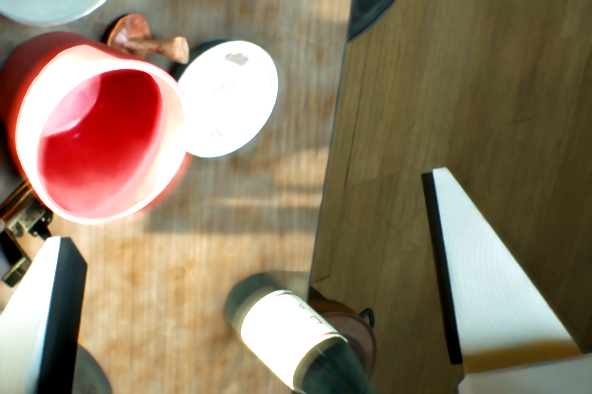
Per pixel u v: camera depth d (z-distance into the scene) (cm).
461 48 202.8
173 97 59.1
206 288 83.0
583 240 281.2
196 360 87.0
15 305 15.8
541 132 237.9
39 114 53.6
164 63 68.5
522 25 211.6
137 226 74.8
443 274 14.3
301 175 83.1
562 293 290.2
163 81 57.8
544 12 214.2
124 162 62.9
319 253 208.7
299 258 88.5
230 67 71.3
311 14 74.5
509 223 249.9
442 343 260.3
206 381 89.4
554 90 232.3
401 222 220.8
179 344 84.6
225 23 70.0
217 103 72.3
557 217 264.3
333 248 210.7
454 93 209.0
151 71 56.3
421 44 194.6
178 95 58.4
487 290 13.6
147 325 81.0
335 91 80.4
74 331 16.1
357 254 216.9
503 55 212.8
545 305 13.2
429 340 255.1
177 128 60.6
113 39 63.5
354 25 117.0
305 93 78.5
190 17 67.9
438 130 212.0
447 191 15.3
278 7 72.2
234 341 88.9
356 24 117.2
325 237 207.2
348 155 198.3
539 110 232.5
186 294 81.9
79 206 59.5
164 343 83.3
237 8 69.9
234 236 81.9
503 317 13.2
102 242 73.4
